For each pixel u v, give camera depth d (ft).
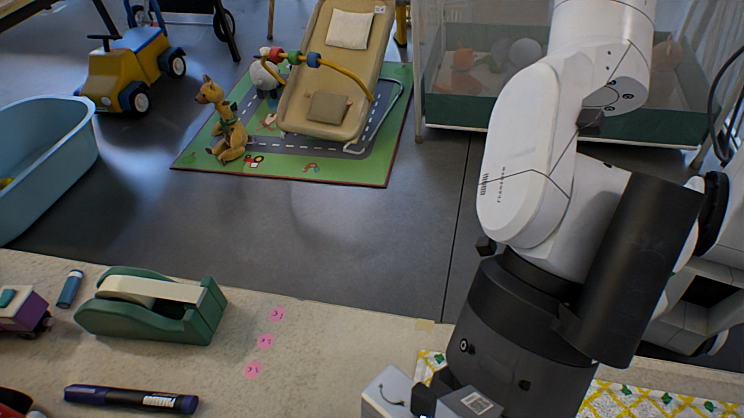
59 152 5.482
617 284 0.708
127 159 6.231
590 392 1.407
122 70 6.620
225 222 5.280
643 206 0.698
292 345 1.591
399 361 1.528
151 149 6.362
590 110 0.786
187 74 7.831
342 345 1.580
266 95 7.153
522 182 0.783
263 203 5.469
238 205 5.469
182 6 8.507
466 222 5.072
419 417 0.708
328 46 6.370
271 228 5.173
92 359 1.596
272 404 1.450
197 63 8.096
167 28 9.237
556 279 0.820
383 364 1.524
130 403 1.433
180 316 1.648
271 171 5.840
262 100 7.056
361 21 6.215
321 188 5.599
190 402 1.420
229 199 5.552
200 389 1.498
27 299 1.582
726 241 2.159
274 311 1.690
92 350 1.621
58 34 9.330
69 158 5.664
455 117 5.728
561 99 0.792
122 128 6.773
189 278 4.737
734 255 2.183
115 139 6.582
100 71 6.657
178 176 5.915
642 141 5.396
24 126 6.224
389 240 4.950
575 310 0.766
